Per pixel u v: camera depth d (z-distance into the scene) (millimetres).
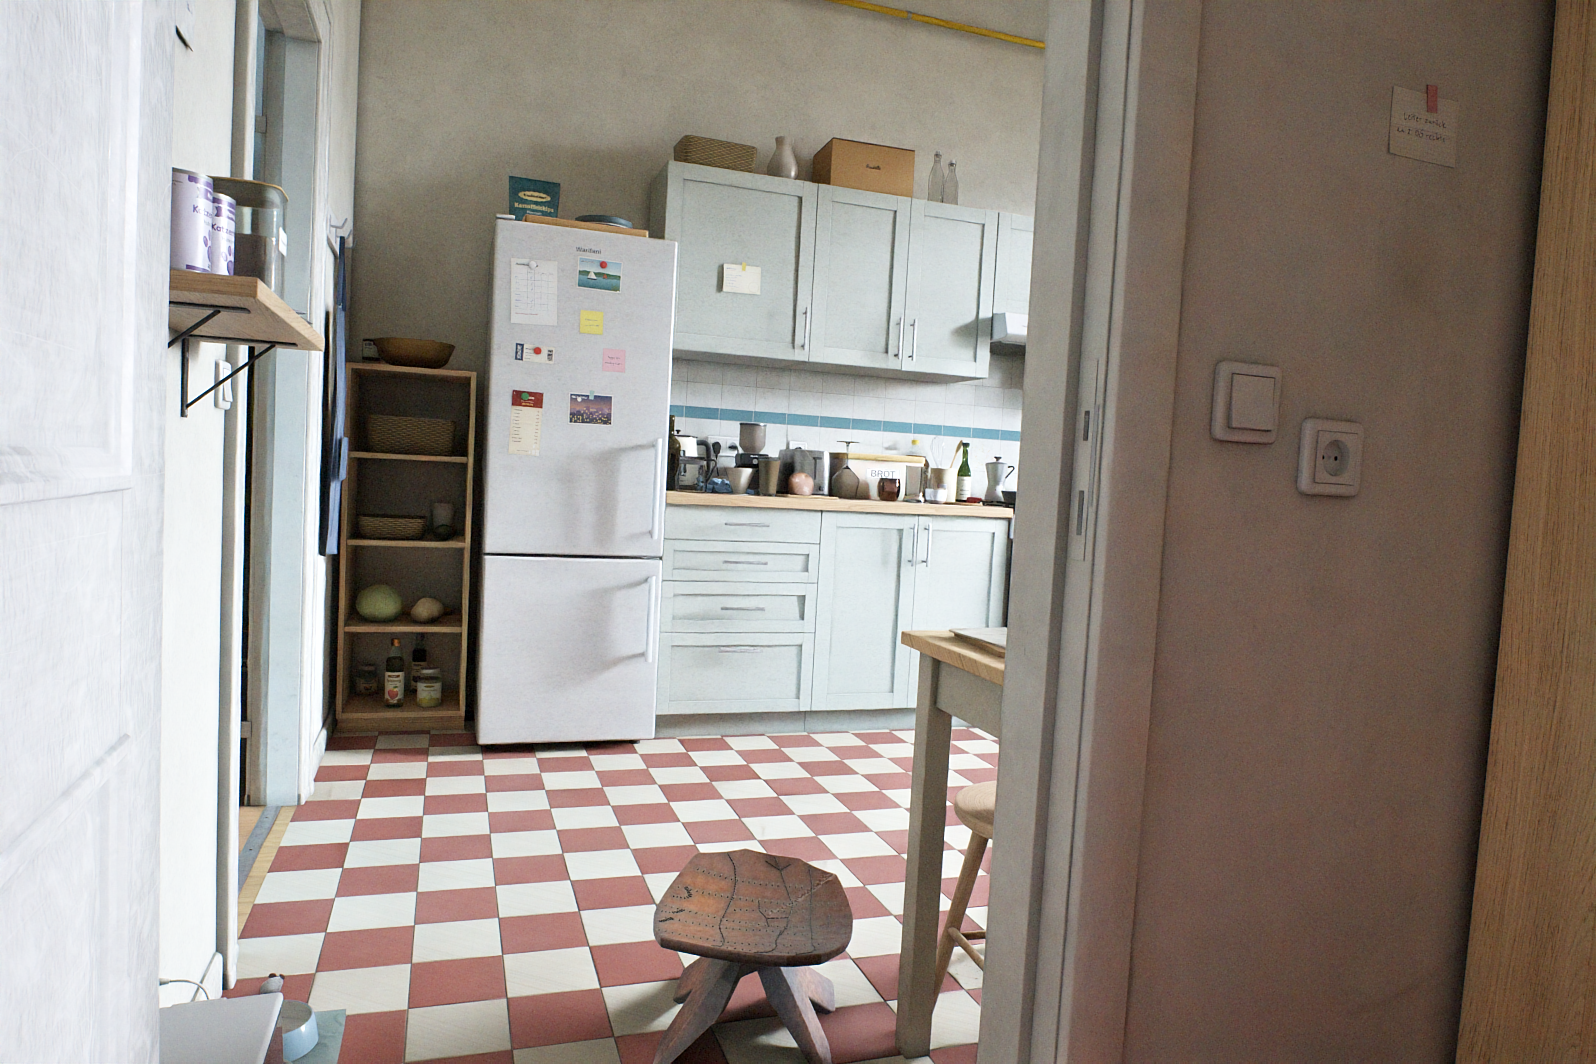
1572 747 1089
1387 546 1124
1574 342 1101
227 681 1793
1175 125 971
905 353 4136
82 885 567
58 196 493
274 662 2754
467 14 3819
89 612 560
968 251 4204
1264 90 1023
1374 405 1102
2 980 455
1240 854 1087
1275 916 1111
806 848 2699
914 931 1720
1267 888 1104
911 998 1728
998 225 4234
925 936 1728
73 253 518
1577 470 1094
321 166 2748
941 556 3994
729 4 4142
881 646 3937
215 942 1817
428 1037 1719
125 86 598
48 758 501
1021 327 4182
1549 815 1110
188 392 1517
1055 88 1054
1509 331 1163
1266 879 1102
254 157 3622
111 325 600
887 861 2637
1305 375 1067
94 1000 608
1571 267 1106
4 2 420
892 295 4099
